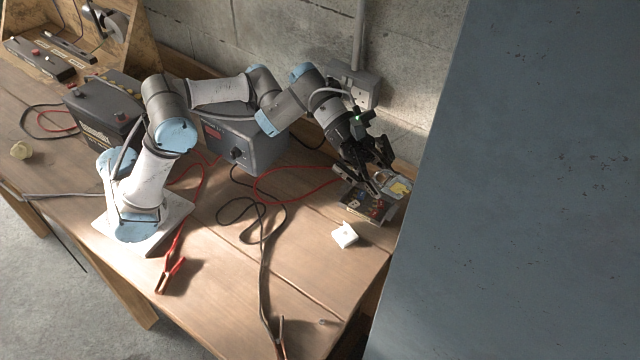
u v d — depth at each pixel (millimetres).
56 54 1550
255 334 895
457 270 561
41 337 1748
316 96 814
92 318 1806
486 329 607
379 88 1028
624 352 473
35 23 1665
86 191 1146
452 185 469
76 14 1527
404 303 703
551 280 470
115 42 1483
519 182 413
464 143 423
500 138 395
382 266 1012
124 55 1295
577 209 394
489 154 414
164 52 1450
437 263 577
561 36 311
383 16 909
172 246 1026
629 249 388
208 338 887
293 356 866
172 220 1065
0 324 1781
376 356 927
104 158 923
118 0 1298
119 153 934
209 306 934
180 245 1038
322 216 1106
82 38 1625
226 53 1326
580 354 519
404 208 1129
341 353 1551
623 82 306
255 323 911
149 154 778
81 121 1147
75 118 1159
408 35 902
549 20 309
